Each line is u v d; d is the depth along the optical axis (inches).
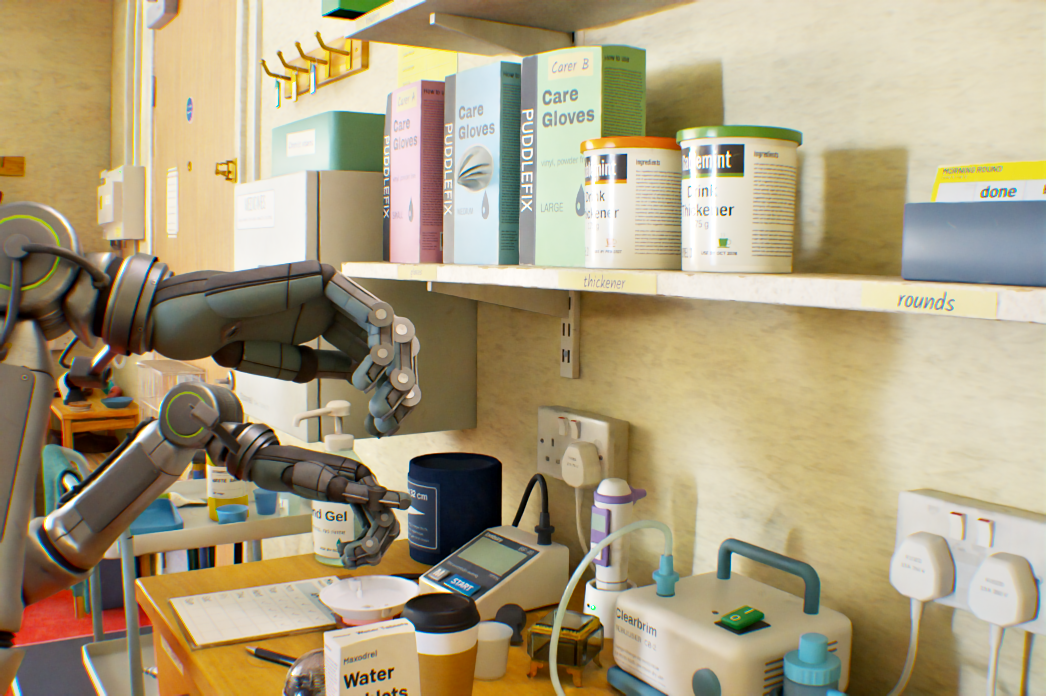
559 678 35.87
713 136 29.16
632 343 44.72
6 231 21.83
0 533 20.65
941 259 23.47
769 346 37.80
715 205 29.53
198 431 40.10
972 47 29.63
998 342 29.62
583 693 34.60
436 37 47.59
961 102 30.15
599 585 40.34
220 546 104.07
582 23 44.37
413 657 29.06
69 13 142.75
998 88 29.00
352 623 37.17
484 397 55.83
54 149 143.95
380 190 51.95
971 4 29.51
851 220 34.18
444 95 45.24
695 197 30.04
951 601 29.99
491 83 40.75
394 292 53.00
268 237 54.74
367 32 46.35
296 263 23.91
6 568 20.65
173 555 123.53
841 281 23.53
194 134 105.53
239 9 88.97
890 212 32.77
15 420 21.37
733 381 39.52
